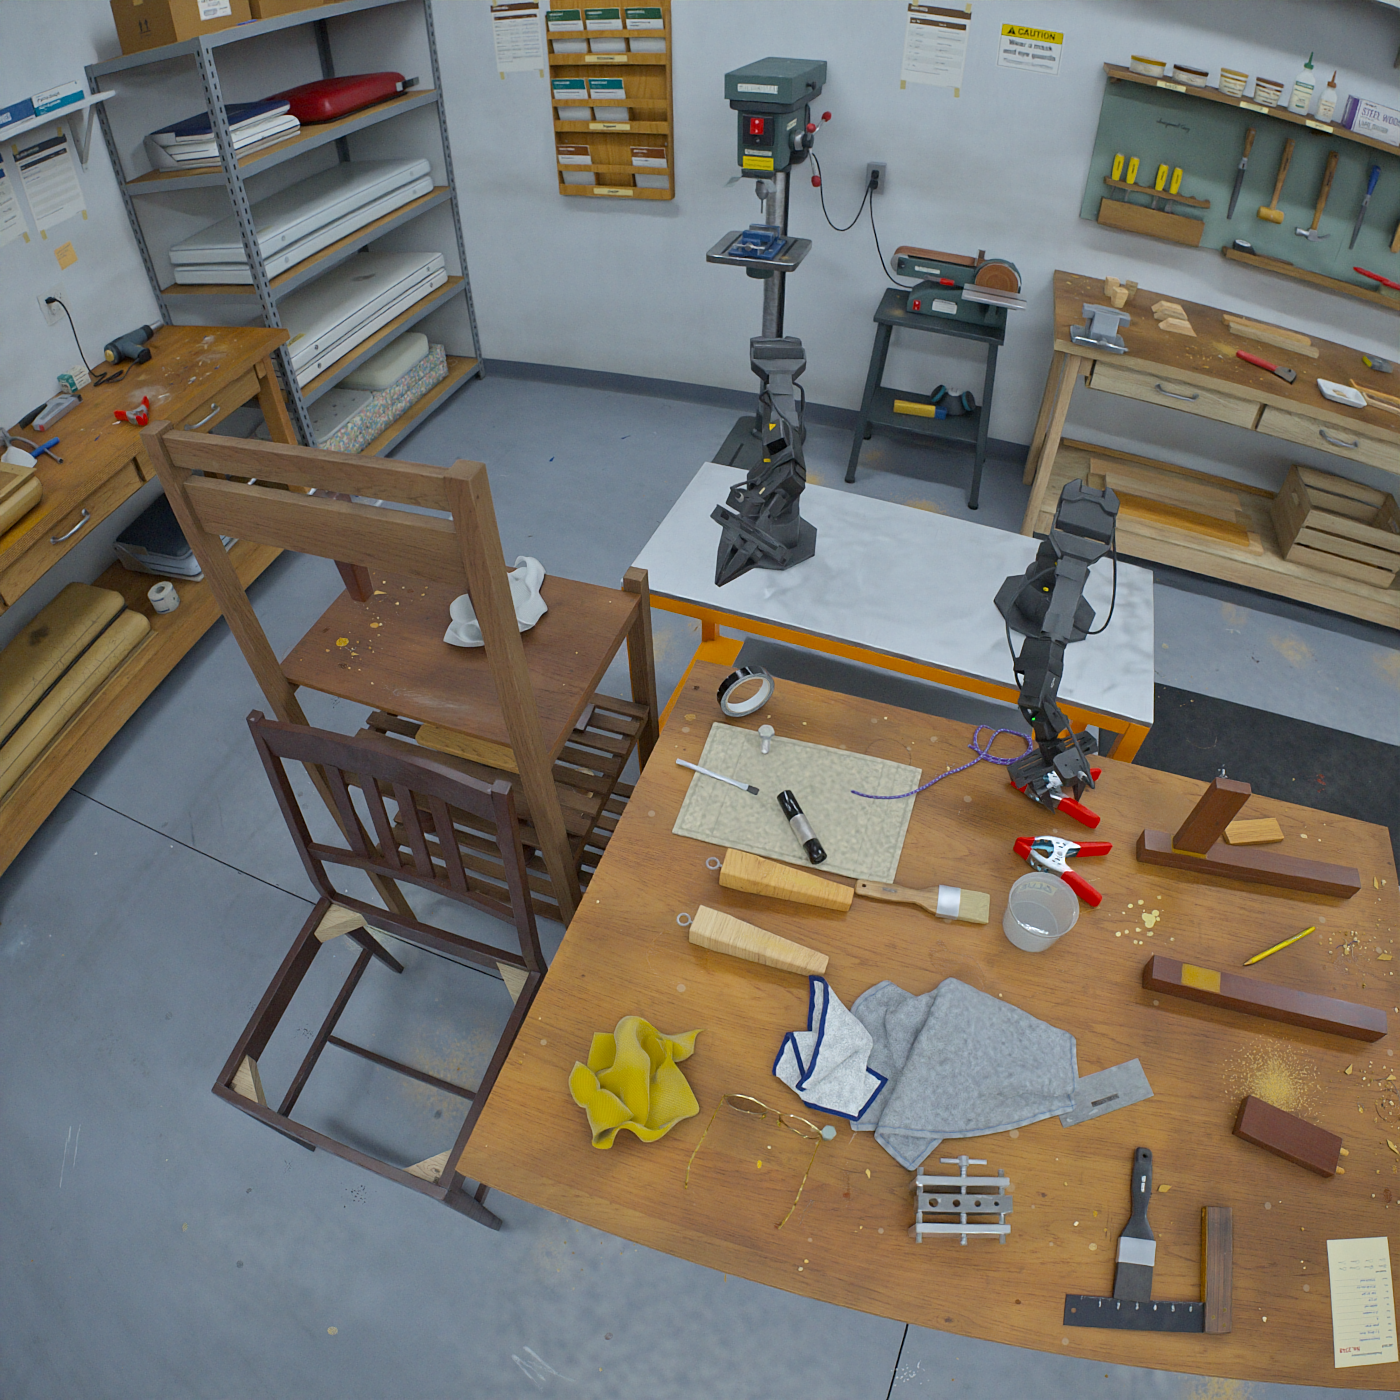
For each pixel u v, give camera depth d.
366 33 2.869
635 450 3.519
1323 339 2.606
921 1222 0.920
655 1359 1.399
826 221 3.006
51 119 1.836
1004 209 2.751
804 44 2.538
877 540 1.844
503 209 3.347
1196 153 2.343
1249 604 2.896
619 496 3.291
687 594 1.722
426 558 1.022
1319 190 2.251
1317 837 1.328
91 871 2.120
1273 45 2.005
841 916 1.264
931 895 1.269
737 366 3.593
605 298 3.537
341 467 0.950
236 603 1.245
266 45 2.664
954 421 3.190
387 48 2.904
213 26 2.019
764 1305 1.474
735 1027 1.146
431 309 3.444
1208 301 2.705
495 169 3.216
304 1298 1.435
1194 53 2.127
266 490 1.049
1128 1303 0.858
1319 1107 1.008
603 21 2.607
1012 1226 0.944
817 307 3.280
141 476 2.230
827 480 3.367
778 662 2.235
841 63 2.552
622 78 2.797
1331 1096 1.016
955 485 3.359
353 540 1.042
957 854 1.334
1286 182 2.283
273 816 2.274
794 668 2.220
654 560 1.795
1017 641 1.633
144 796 2.308
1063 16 2.199
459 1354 1.387
